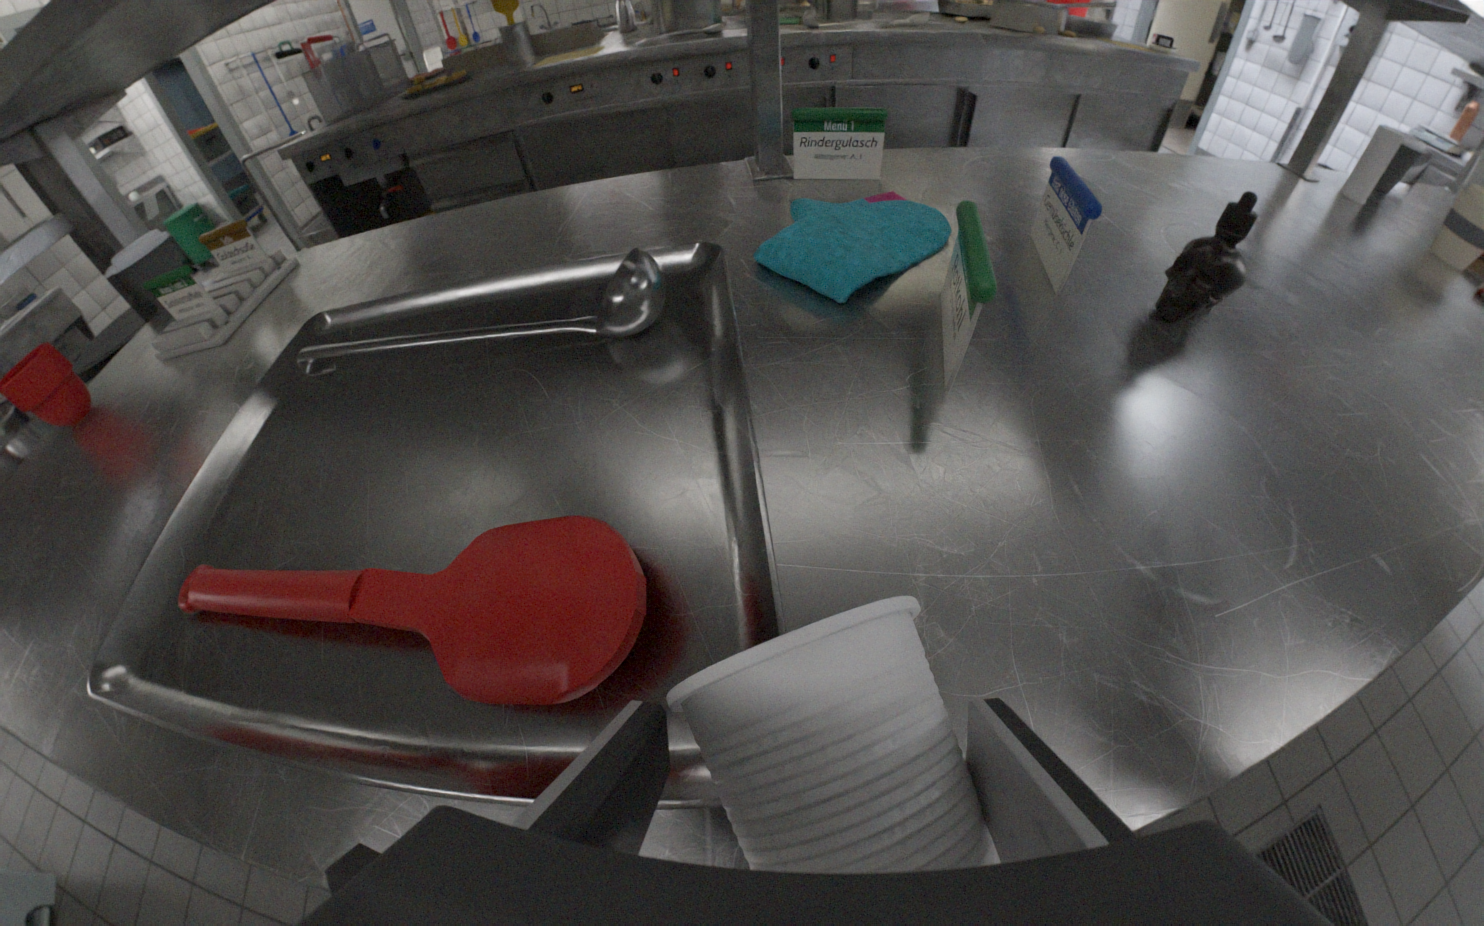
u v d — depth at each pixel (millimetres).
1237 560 161
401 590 175
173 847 502
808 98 1490
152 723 132
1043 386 257
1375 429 187
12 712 109
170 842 507
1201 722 120
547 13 3210
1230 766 104
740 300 342
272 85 2500
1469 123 827
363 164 1441
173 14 262
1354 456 179
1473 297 261
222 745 121
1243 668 128
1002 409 248
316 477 250
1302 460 187
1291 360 242
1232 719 116
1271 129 2039
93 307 1369
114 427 311
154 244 411
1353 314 268
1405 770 376
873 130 442
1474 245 271
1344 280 305
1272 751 102
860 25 1399
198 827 104
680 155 1609
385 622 163
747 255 387
